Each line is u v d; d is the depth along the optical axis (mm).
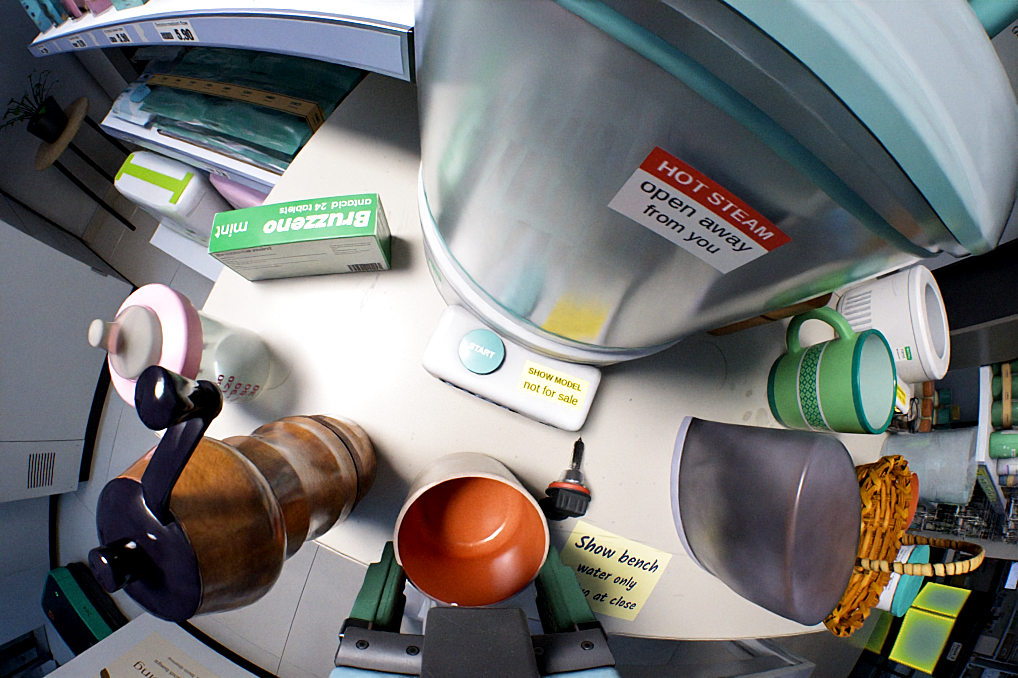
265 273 233
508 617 91
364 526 226
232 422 223
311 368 241
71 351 655
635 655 1029
